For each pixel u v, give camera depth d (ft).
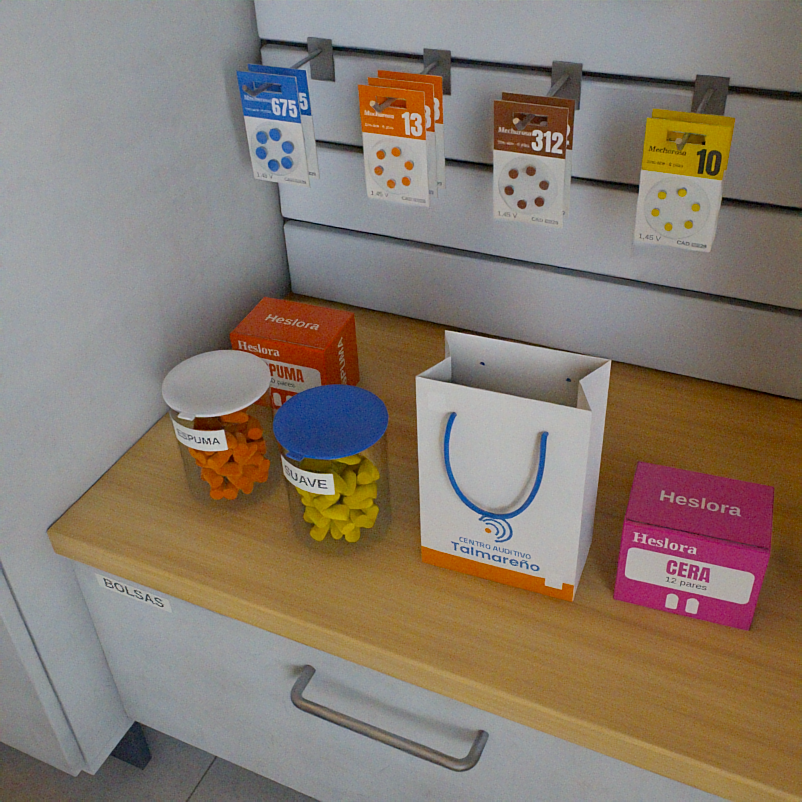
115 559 2.709
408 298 3.537
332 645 2.473
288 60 3.177
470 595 2.519
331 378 3.071
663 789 2.276
